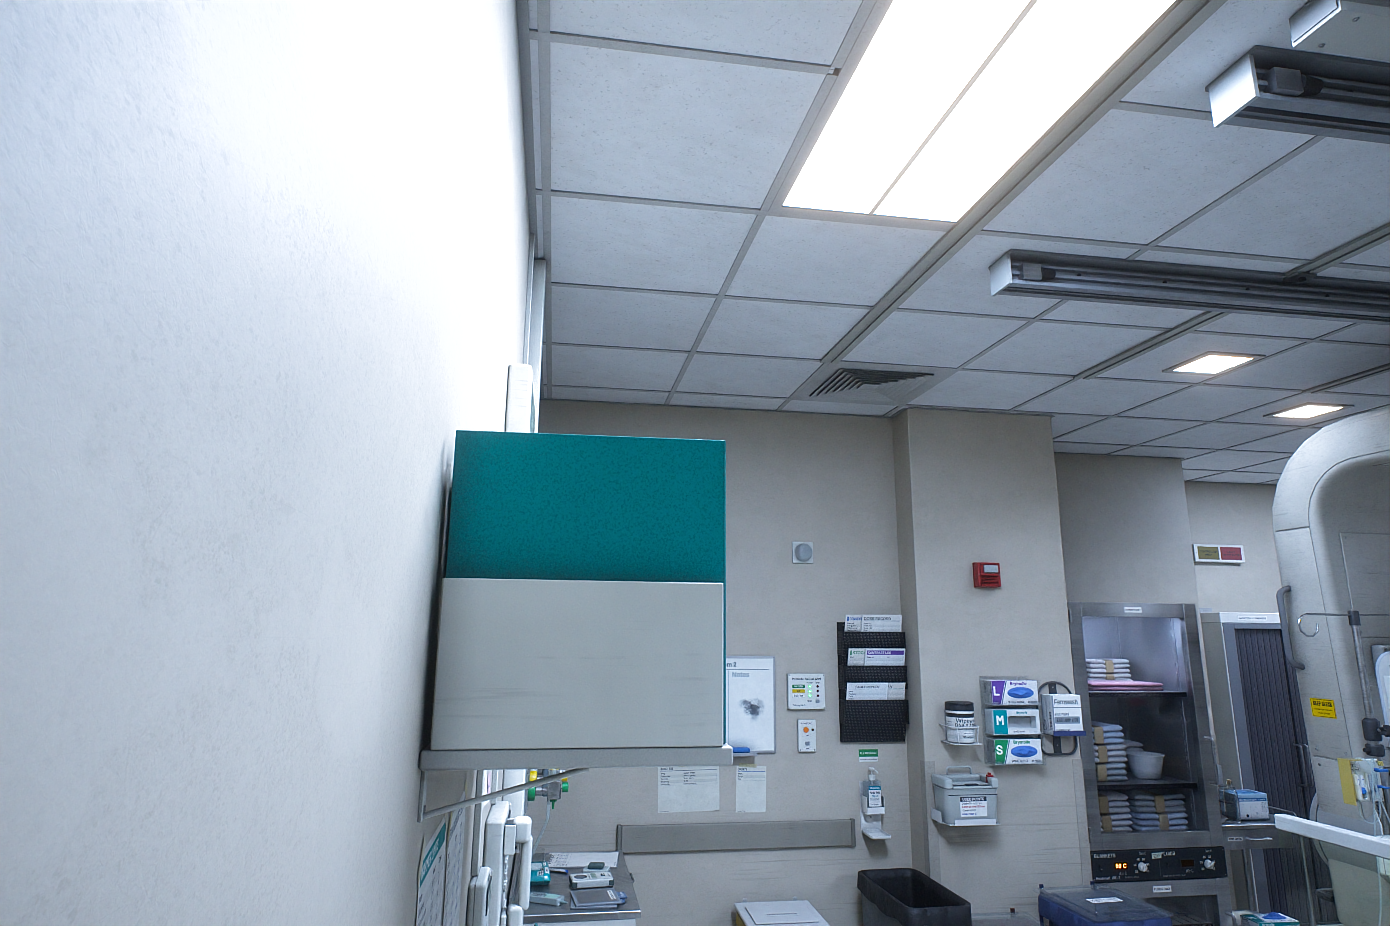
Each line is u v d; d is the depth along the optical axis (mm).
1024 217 2303
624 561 846
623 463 867
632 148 1993
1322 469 3401
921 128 1901
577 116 1870
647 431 4217
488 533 834
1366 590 3389
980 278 2702
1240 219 2303
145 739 243
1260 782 5136
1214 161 2022
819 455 4341
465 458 847
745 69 1707
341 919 493
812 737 4005
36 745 192
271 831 359
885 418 4447
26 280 181
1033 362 3535
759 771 3951
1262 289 2657
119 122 215
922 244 2469
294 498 371
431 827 867
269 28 316
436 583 826
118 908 232
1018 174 2064
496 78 1213
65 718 203
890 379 4012
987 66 1691
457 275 882
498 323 1439
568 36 1610
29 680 188
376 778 576
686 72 1718
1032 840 3894
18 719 185
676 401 4193
